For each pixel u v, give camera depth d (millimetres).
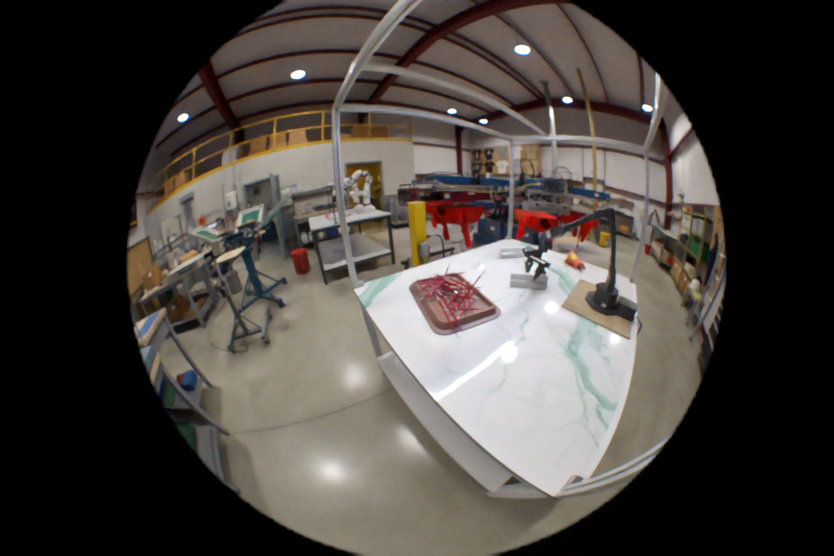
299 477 367
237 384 816
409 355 541
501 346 545
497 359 499
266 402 794
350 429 790
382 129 5049
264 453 407
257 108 3117
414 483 494
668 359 520
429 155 9270
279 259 3735
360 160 4709
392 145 5058
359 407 952
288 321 1730
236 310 1177
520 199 2480
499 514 233
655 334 888
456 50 2952
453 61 3542
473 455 515
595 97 2986
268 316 1605
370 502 346
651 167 2784
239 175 2824
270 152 3190
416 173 9226
